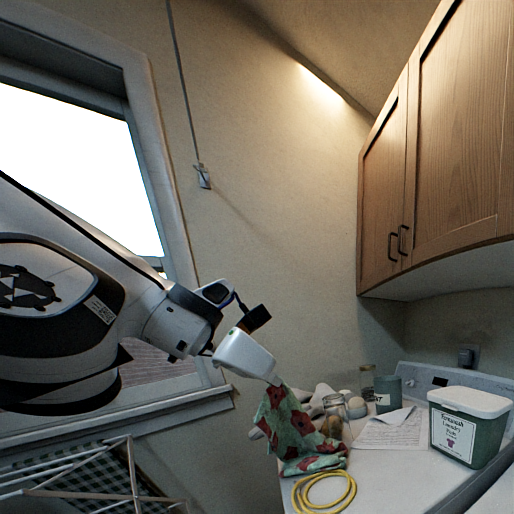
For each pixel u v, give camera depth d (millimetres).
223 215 226
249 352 151
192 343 111
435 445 447
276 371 598
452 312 748
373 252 517
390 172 310
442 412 388
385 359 999
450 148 194
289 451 356
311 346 674
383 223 426
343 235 522
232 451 537
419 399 770
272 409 256
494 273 435
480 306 648
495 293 582
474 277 489
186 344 106
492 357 705
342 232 512
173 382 321
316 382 759
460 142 178
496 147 155
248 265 350
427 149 219
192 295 92
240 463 576
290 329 574
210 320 117
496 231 246
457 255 345
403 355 1079
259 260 367
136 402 244
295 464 336
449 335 810
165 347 93
